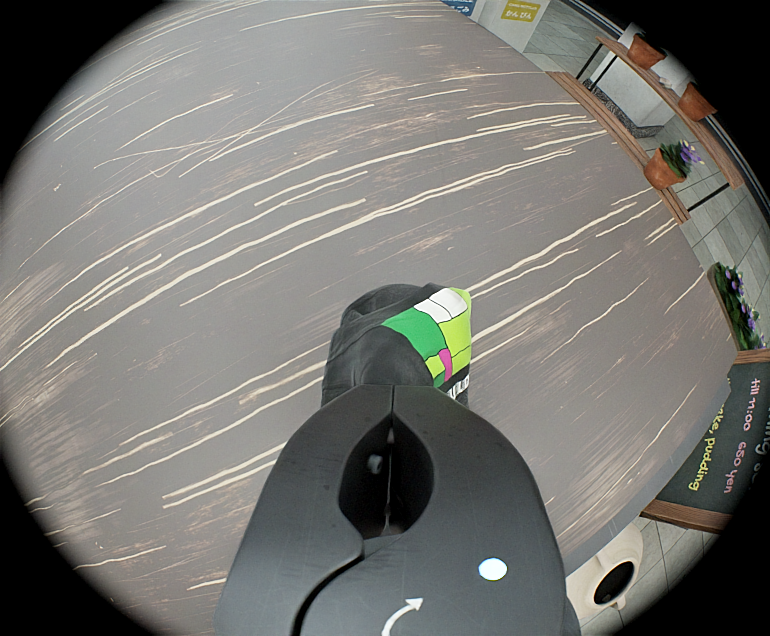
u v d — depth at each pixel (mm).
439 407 111
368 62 333
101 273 240
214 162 276
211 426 226
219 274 253
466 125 320
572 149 335
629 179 340
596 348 276
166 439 219
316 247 267
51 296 227
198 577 192
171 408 225
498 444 87
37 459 189
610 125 965
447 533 60
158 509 203
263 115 295
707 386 287
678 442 266
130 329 234
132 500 201
